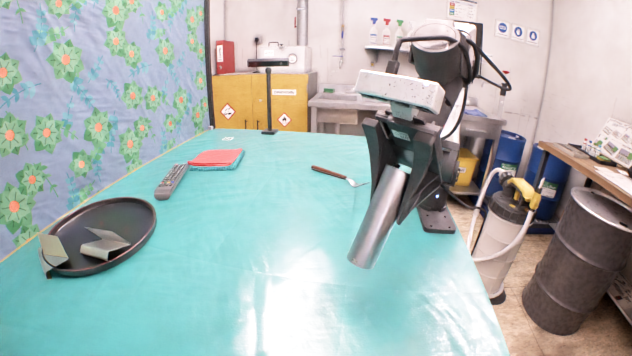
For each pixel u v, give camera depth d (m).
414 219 0.542
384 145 0.319
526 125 2.299
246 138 1.059
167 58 0.825
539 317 1.067
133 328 0.275
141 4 0.636
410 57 0.341
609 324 0.900
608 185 0.845
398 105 0.269
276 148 0.946
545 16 1.802
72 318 0.261
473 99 2.310
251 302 0.344
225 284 0.372
